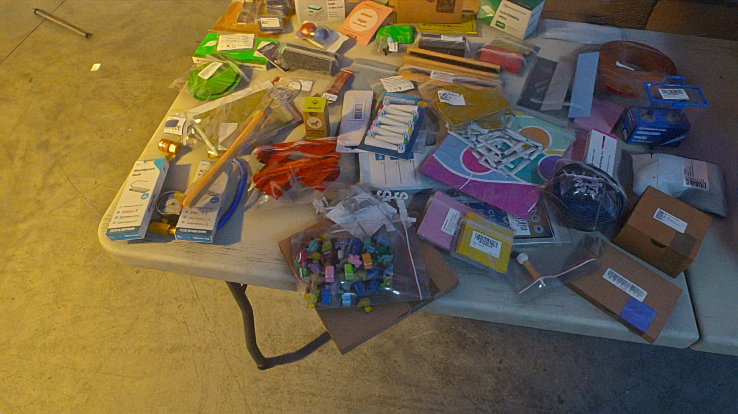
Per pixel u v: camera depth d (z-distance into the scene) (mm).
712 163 749
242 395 1287
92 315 1429
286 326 1408
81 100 2037
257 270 685
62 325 1409
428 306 669
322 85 935
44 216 1657
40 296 1467
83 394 1286
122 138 1891
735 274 675
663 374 1311
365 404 1272
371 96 904
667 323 631
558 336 1383
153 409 1263
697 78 949
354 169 801
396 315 618
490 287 667
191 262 695
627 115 833
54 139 1892
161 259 700
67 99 2042
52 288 1484
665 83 779
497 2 1008
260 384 1305
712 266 683
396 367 1333
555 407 1262
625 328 630
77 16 2452
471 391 1291
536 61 980
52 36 2342
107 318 1423
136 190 737
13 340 1379
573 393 1284
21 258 1552
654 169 743
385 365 1336
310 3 1029
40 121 1959
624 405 1262
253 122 771
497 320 668
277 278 681
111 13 2462
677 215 675
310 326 1408
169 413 1257
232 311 1438
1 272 1519
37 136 1904
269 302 1455
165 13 2451
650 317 621
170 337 1387
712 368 1318
